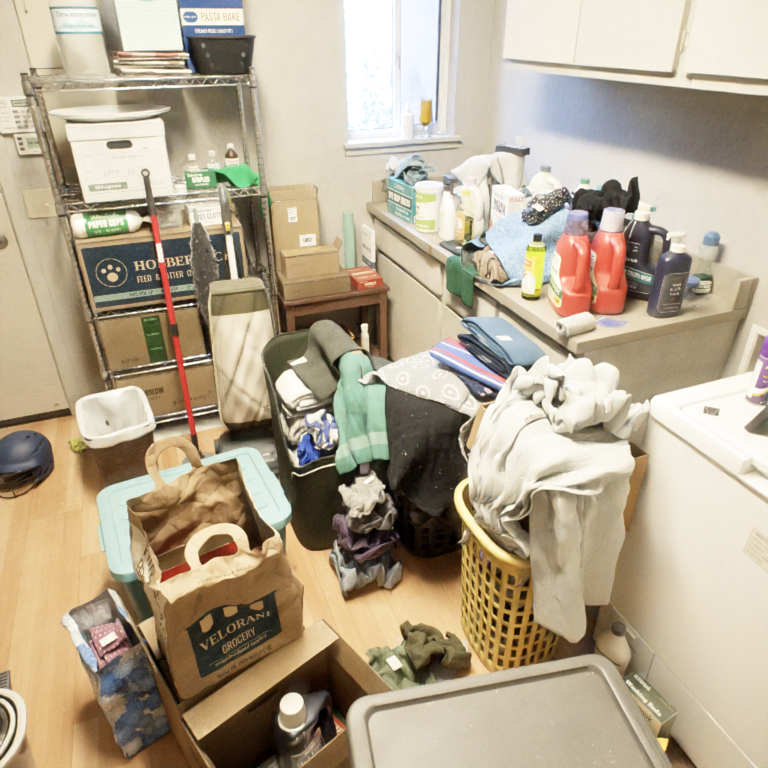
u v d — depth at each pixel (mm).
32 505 2493
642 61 1749
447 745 854
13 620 2010
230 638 1404
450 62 3019
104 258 2407
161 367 2719
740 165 1886
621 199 2000
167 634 1253
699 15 1555
